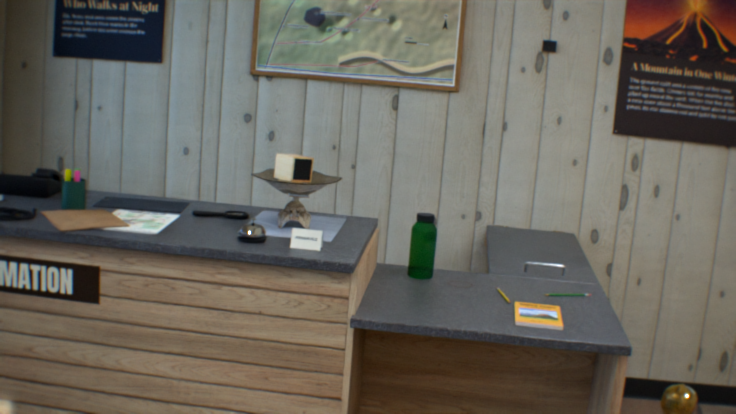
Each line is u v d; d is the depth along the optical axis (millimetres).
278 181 2903
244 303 2750
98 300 2797
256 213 3244
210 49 4233
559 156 4162
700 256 4177
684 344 4260
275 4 4152
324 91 4216
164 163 4354
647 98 4061
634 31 4013
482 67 4124
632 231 4189
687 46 4000
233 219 3115
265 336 2762
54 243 2779
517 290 3135
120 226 2840
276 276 2724
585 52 4065
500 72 4120
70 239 2733
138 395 2842
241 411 2828
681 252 4183
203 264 2741
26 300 2824
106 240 2722
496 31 4089
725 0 3944
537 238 4012
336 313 2726
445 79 4138
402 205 4276
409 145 4222
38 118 4378
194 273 2749
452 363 3118
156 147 4344
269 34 4180
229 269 2735
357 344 2895
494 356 3098
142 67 4280
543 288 3187
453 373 3124
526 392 3110
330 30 4150
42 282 2806
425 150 4219
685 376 4287
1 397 2898
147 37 4239
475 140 4187
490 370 3109
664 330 4257
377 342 3131
